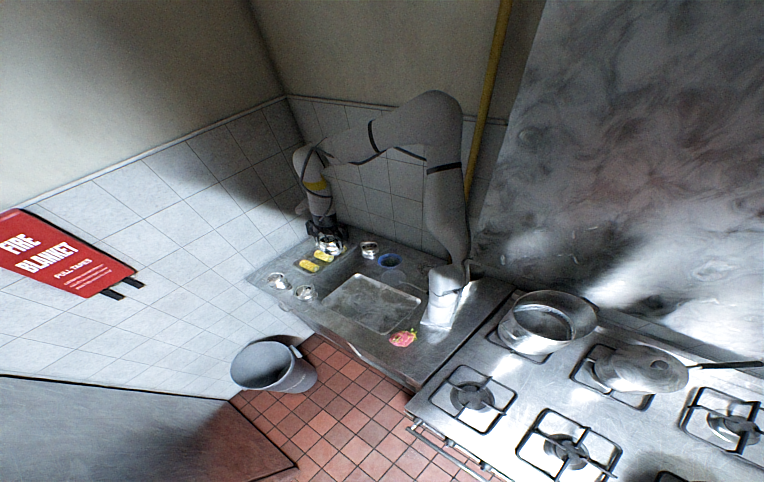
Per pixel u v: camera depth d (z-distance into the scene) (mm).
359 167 967
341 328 1017
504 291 1025
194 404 1433
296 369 1459
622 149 507
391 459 1499
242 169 929
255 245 1167
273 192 1065
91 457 744
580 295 882
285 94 871
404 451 1515
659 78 411
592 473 691
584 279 817
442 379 879
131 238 832
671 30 370
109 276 826
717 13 341
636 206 574
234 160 893
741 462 668
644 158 500
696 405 727
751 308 617
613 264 720
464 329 951
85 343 937
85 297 817
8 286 709
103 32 565
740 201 476
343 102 770
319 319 1053
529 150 599
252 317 1452
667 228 576
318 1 593
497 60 487
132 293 939
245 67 763
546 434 753
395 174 897
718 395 758
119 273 839
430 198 567
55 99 577
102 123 645
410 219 1055
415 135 476
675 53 384
